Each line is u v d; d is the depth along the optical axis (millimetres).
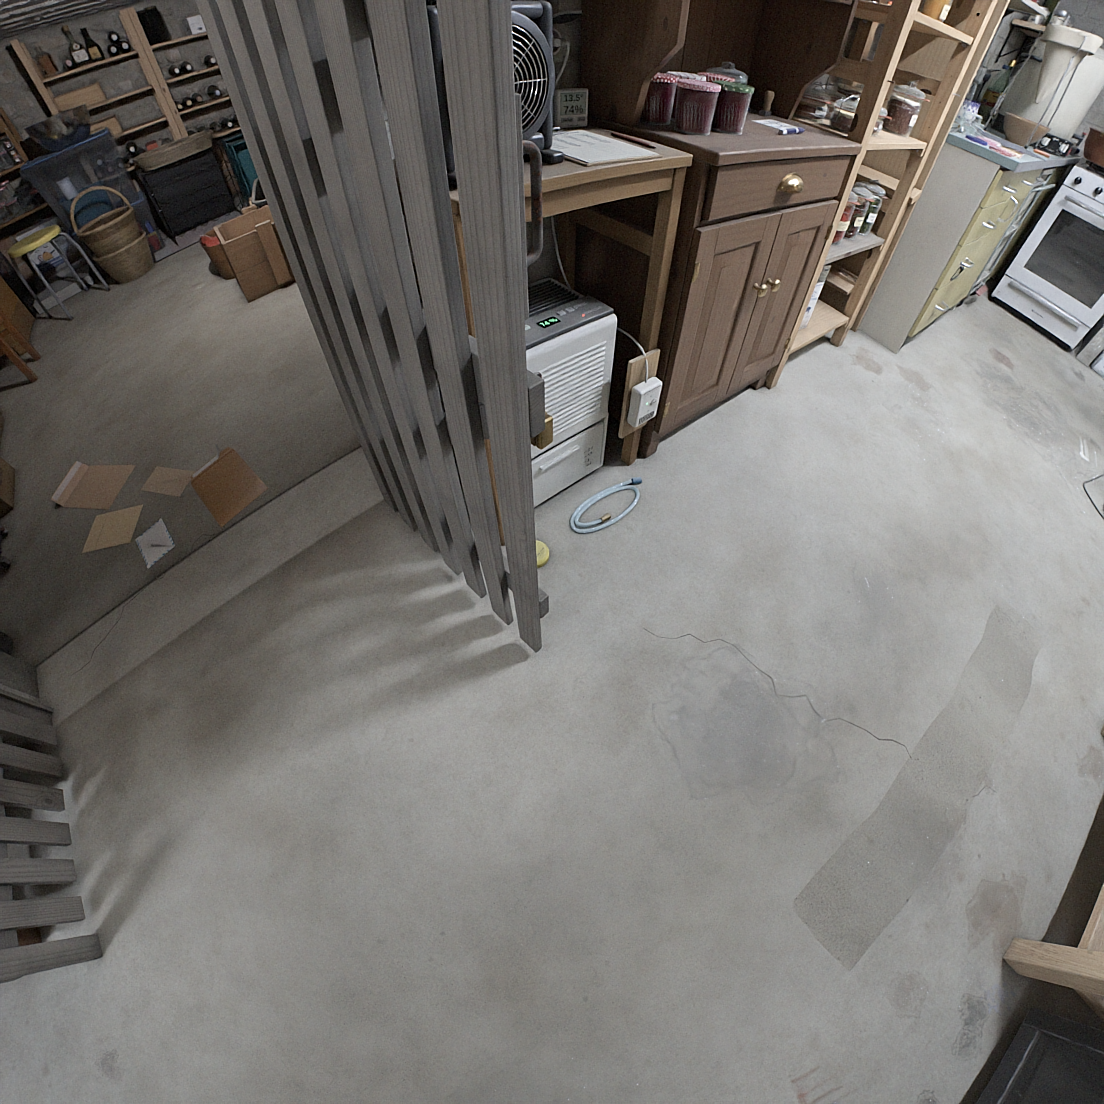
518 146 289
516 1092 644
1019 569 1219
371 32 268
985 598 1168
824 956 755
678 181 709
